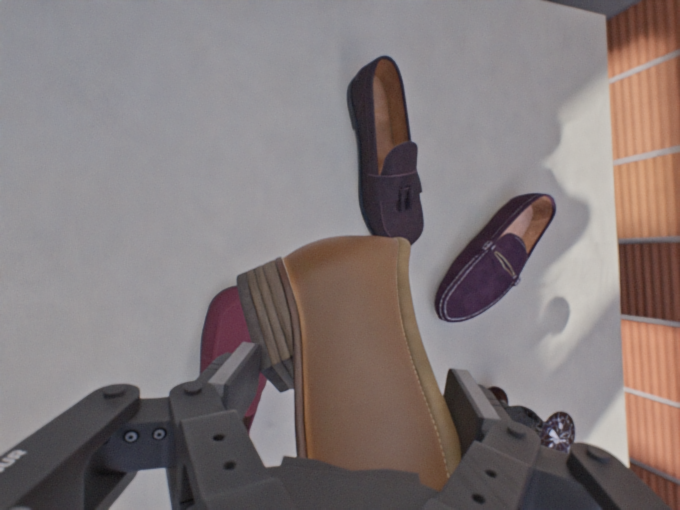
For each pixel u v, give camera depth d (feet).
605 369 2.600
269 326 0.502
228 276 1.581
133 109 1.430
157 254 1.472
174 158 1.490
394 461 0.383
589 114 2.482
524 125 2.248
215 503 0.186
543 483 0.306
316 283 0.523
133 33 1.425
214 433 0.253
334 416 0.419
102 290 1.401
